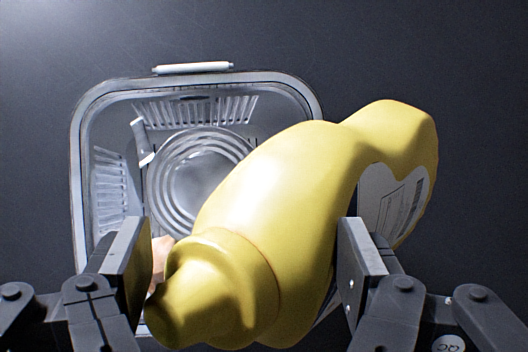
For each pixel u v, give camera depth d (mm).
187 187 282
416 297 102
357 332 83
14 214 518
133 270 123
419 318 94
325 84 566
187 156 285
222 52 551
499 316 93
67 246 525
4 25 517
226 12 552
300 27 563
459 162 586
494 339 86
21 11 520
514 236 597
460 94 589
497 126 596
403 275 111
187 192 282
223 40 552
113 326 83
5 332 85
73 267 526
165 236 349
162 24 543
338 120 567
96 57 533
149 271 145
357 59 571
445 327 100
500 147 595
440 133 584
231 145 288
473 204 588
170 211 280
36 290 519
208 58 549
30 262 519
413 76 580
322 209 147
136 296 125
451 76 588
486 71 595
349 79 569
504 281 594
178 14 545
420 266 577
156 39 542
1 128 517
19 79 520
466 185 587
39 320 97
